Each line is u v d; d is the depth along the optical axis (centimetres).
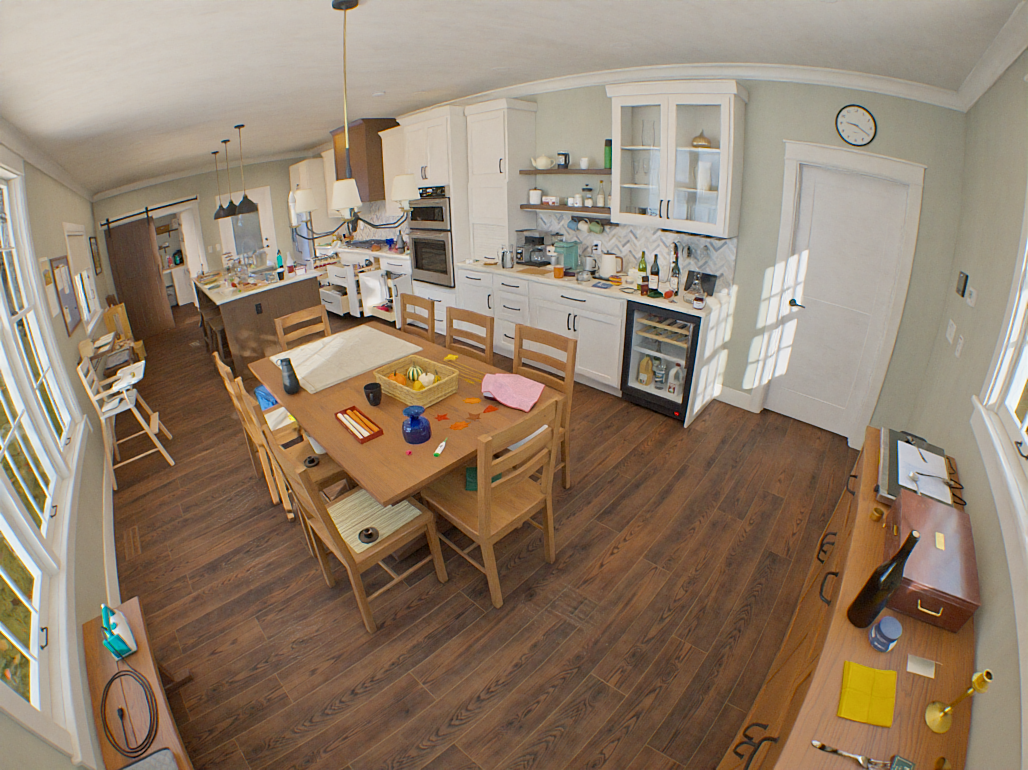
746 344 319.9
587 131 343.4
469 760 117.0
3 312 107.2
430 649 161.6
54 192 211.9
